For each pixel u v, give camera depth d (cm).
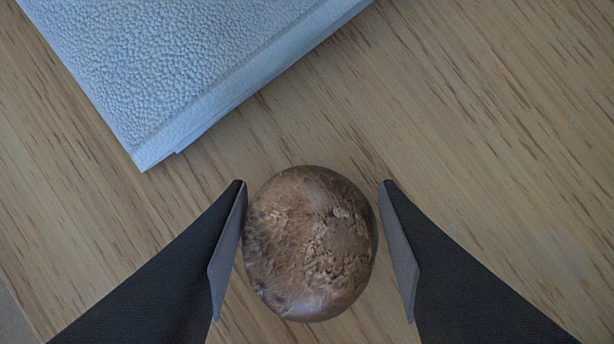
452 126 14.8
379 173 14.7
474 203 14.5
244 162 15.0
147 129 14.4
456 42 15.1
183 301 7.7
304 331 14.3
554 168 14.4
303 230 11.2
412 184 14.6
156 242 14.9
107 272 14.9
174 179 15.1
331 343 14.2
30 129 15.6
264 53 14.1
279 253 11.2
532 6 15.1
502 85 14.8
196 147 15.2
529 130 14.6
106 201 15.1
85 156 15.3
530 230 14.3
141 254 14.9
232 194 12.1
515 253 14.2
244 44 14.1
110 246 15.0
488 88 14.8
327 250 11.3
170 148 14.3
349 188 12.5
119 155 15.3
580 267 14.1
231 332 14.4
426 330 8.1
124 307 7.4
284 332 14.4
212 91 14.1
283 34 14.2
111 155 15.3
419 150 14.7
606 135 14.5
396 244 10.5
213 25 14.1
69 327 7.0
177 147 14.6
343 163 14.8
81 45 14.5
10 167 15.5
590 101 14.6
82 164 15.3
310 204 11.5
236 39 14.1
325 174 12.4
